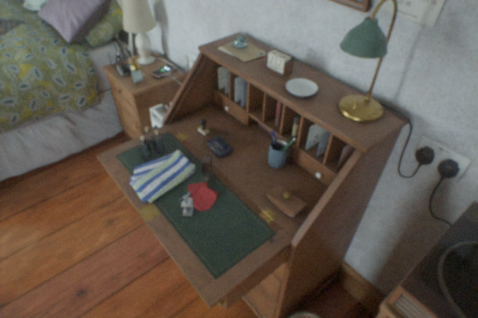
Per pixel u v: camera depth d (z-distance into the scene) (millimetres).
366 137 943
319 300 1656
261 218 1083
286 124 1257
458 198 1031
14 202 2107
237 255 985
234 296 953
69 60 2069
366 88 1120
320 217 1001
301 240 1003
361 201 1211
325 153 1123
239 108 1412
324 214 1010
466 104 898
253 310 1532
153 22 1990
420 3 874
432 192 1059
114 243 1892
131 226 1975
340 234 1277
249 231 1046
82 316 1600
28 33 2147
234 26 1527
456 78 890
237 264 965
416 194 1145
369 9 995
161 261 1810
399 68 1001
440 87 932
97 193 2162
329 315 1604
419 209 1161
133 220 2006
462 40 841
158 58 2178
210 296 897
